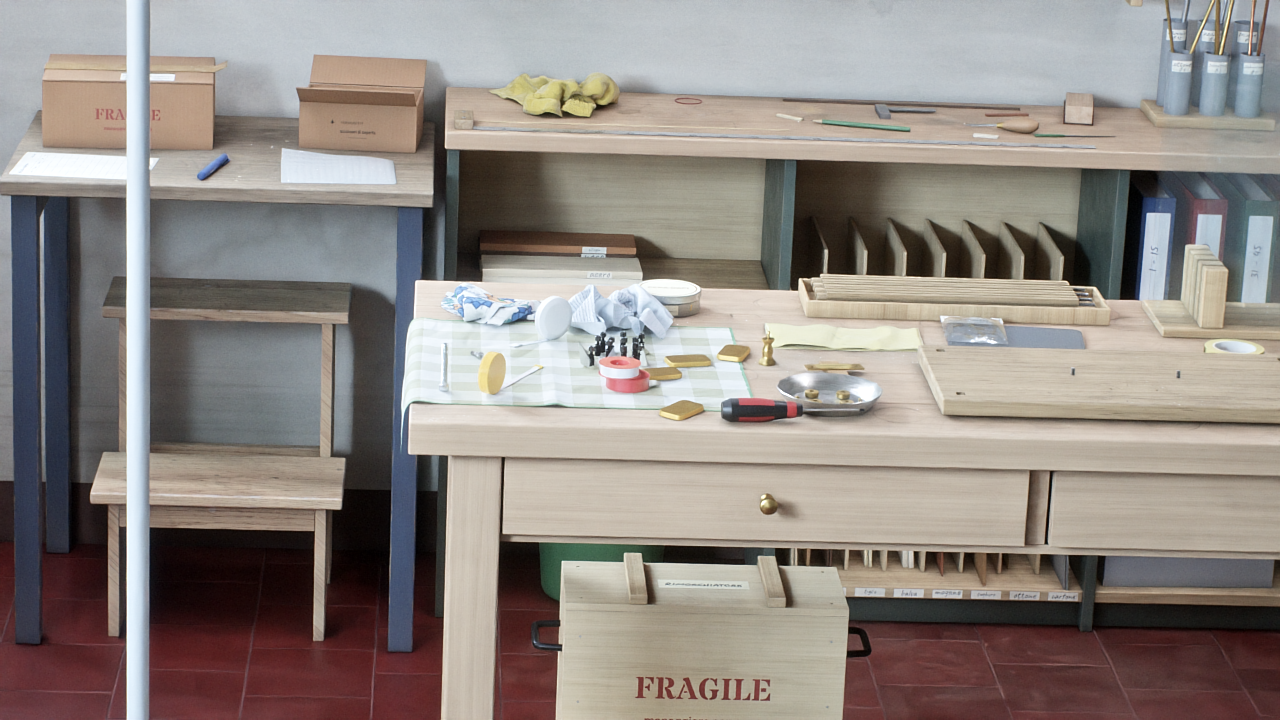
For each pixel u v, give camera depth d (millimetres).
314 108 5474
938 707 5352
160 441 5860
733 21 5701
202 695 5272
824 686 4452
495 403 4015
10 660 5377
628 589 4432
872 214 5794
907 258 5819
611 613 4409
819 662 4442
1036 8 5719
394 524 5416
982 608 5709
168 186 5223
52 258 5703
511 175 5745
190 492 5418
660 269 5720
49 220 5684
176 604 5642
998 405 4032
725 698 4450
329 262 5785
